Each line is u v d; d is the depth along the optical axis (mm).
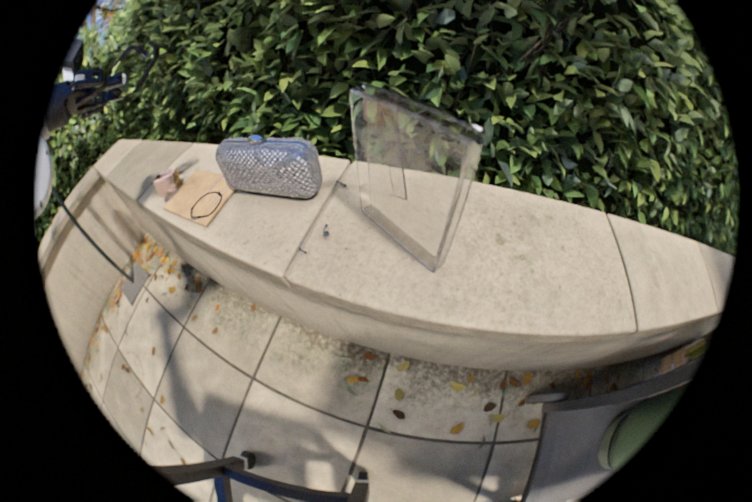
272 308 692
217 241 315
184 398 434
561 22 315
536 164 680
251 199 380
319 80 683
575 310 231
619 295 230
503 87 473
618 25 215
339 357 652
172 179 369
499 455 378
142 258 833
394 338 480
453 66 446
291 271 287
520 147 516
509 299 256
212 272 676
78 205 429
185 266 844
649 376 359
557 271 276
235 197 384
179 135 844
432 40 439
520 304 249
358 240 323
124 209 776
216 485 149
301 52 513
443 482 335
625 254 280
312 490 231
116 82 155
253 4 419
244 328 692
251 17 509
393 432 481
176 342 589
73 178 486
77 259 411
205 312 703
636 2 189
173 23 412
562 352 370
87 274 472
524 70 497
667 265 239
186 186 401
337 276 285
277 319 734
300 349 666
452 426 483
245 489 237
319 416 508
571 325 218
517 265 289
